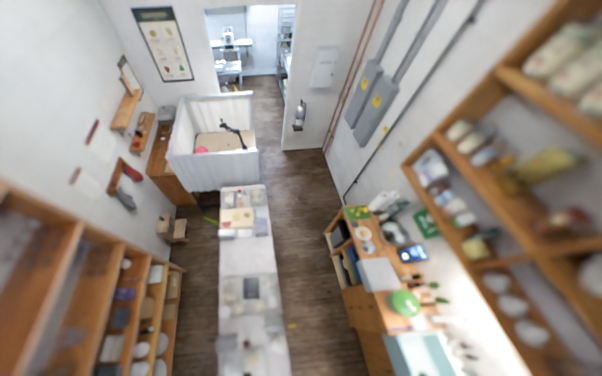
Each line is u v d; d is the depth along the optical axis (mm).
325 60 2607
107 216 1855
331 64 2658
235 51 5265
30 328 940
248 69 5688
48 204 1055
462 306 1553
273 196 3580
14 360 877
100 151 1843
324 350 2398
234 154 2201
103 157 1873
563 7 811
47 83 1406
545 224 950
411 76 1820
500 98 1179
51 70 1444
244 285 1907
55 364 1209
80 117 1658
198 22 2240
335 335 2475
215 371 2313
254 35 4999
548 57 879
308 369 2308
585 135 767
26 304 995
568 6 810
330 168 3844
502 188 1104
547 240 957
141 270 1911
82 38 1760
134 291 1788
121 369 1498
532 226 996
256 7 4539
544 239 959
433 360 1736
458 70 1421
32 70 1313
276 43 5194
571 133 952
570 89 837
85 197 1632
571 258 910
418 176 1630
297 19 2291
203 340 2471
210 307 2662
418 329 1698
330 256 2961
